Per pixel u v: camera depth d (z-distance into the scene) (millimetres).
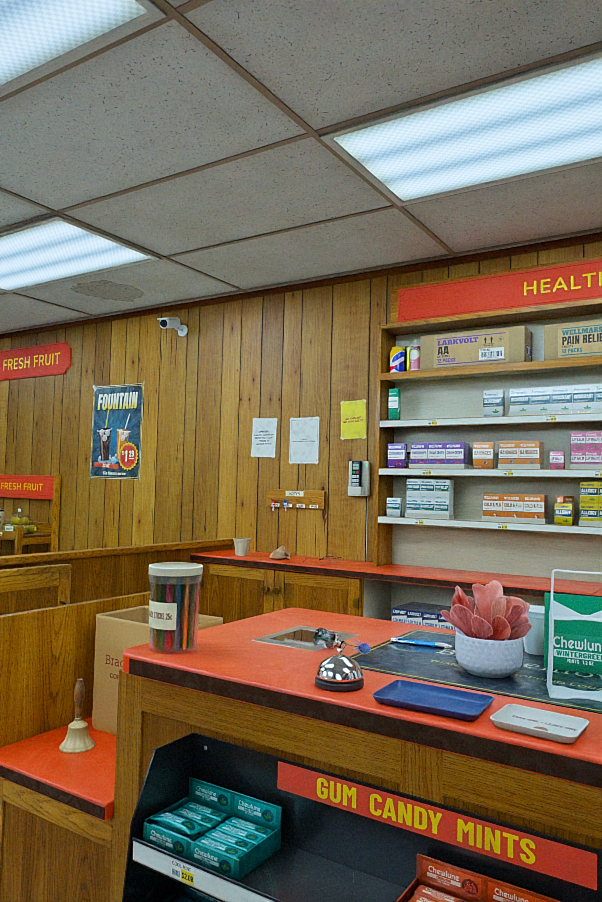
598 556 2728
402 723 1007
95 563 2953
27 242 3059
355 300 3420
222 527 3799
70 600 2841
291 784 1121
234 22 1582
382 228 2814
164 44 1667
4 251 3187
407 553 3176
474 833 954
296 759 1132
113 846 1341
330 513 3426
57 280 3612
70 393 4579
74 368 4572
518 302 2942
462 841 963
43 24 1593
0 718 1611
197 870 1034
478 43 1635
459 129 2012
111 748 1616
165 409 4091
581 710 1051
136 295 3913
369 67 1738
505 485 2947
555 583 2666
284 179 2389
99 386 4425
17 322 4653
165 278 3576
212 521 3841
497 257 3022
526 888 913
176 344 4073
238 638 1488
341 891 991
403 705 1033
